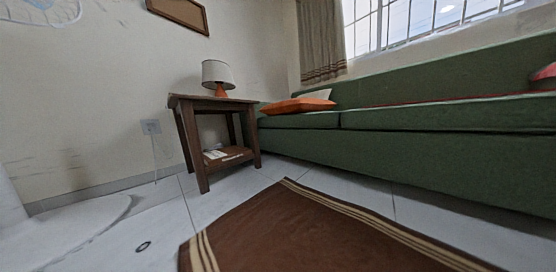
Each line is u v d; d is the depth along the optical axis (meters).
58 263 0.259
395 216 0.324
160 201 0.449
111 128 0.528
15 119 0.389
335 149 0.477
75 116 0.465
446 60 0.600
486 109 0.240
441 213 0.324
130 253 0.270
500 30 0.575
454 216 0.313
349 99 0.901
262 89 1.186
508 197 0.244
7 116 0.380
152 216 0.377
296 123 0.582
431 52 0.723
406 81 0.695
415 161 0.327
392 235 0.268
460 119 0.263
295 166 0.692
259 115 0.889
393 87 0.732
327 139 0.492
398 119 0.331
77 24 0.463
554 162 0.209
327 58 1.084
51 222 0.335
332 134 0.474
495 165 0.248
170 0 0.651
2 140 0.376
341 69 1.002
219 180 0.582
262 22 1.161
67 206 0.428
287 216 0.340
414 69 0.675
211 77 0.662
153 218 0.369
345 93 0.923
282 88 1.423
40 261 0.254
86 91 0.481
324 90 0.973
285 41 1.426
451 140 0.280
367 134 0.393
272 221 0.327
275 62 1.317
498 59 0.506
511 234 0.261
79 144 0.473
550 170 0.212
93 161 0.497
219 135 0.883
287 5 1.323
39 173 0.419
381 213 0.336
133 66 0.569
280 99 1.401
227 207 0.396
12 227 0.290
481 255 0.228
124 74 0.550
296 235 0.284
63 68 0.445
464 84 0.560
